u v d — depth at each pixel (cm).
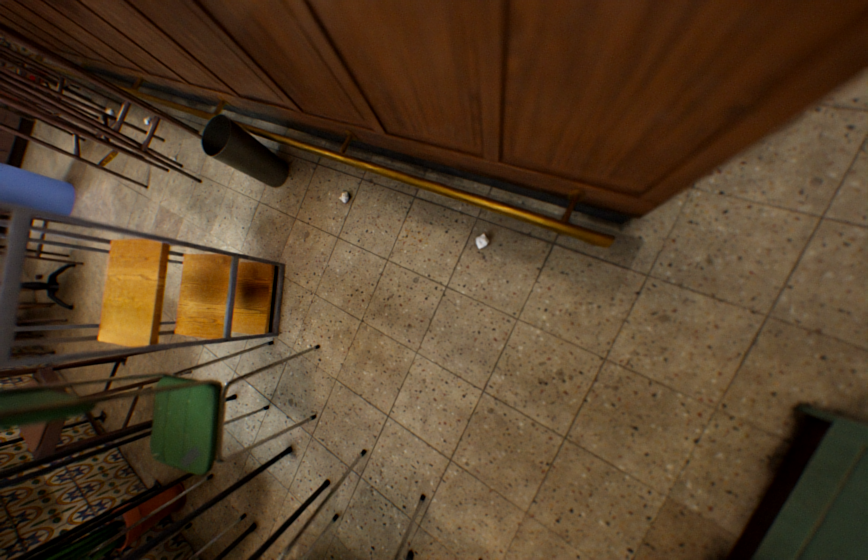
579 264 84.4
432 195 103.4
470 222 97.4
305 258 122.7
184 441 74.0
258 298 122.1
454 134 71.4
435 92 58.9
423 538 94.6
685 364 73.7
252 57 79.1
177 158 163.2
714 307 72.5
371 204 112.7
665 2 29.1
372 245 111.0
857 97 66.2
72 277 197.2
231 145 102.0
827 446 56.5
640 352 77.3
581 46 37.0
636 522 74.7
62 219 61.3
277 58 73.6
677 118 40.9
